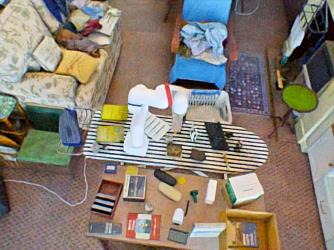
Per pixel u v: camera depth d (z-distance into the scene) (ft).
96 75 8.321
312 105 8.067
